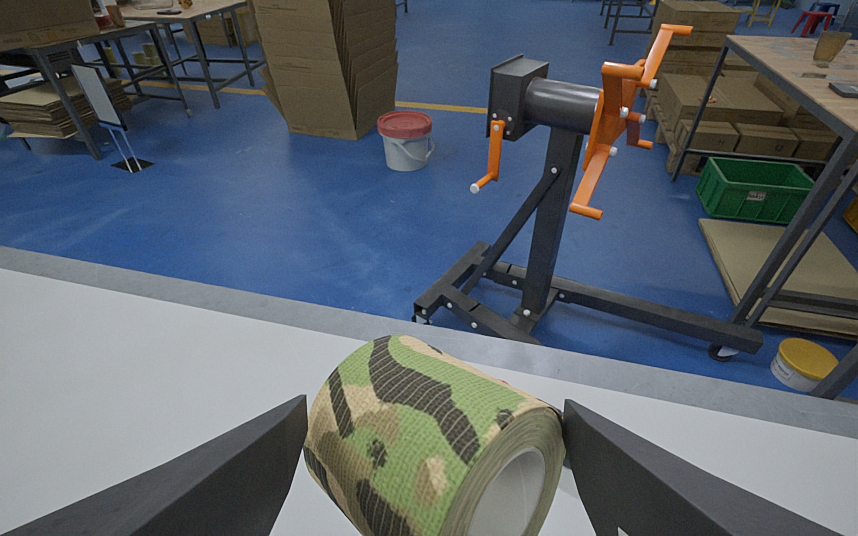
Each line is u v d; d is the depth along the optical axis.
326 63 2.563
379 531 0.089
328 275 1.775
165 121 3.198
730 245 1.879
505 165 2.583
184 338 0.454
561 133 1.017
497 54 4.816
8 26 2.174
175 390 0.403
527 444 0.095
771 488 0.330
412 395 0.098
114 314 0.482
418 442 0.088
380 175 2.487
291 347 0.443
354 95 2.688
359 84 2.693
